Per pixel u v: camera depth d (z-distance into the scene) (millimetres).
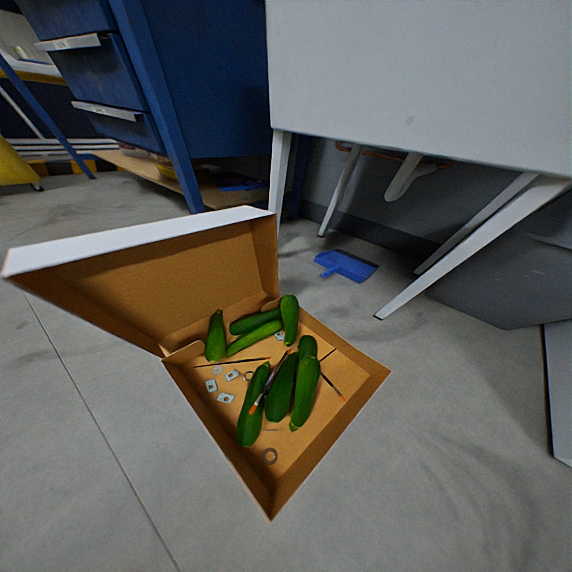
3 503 296
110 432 369
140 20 344
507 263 503
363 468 362
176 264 389
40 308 558
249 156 1130
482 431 424
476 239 332
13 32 5674
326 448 315
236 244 454
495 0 181
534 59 190
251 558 279
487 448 402
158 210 1106
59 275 280
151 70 392
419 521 319
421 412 442
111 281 331
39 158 2107
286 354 509
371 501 331
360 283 771
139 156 1273
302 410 382
